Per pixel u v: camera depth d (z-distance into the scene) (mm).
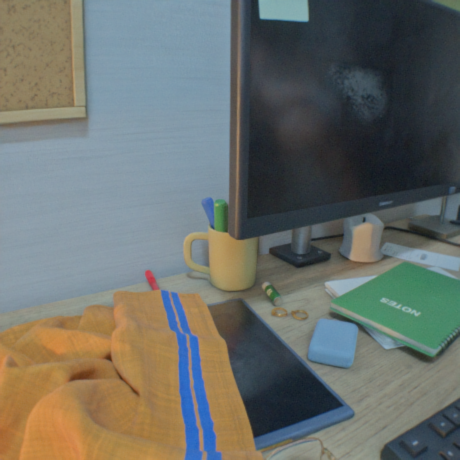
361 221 699
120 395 336
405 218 981
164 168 601
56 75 470
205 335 454
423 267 598
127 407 329
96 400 308
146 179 591
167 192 615
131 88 540
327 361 410
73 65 474
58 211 536
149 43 533
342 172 467
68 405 268
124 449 242
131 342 372
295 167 426
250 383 377
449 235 795
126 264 613
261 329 471
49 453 262
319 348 412
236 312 510
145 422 306
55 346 388
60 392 282
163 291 560
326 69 411
